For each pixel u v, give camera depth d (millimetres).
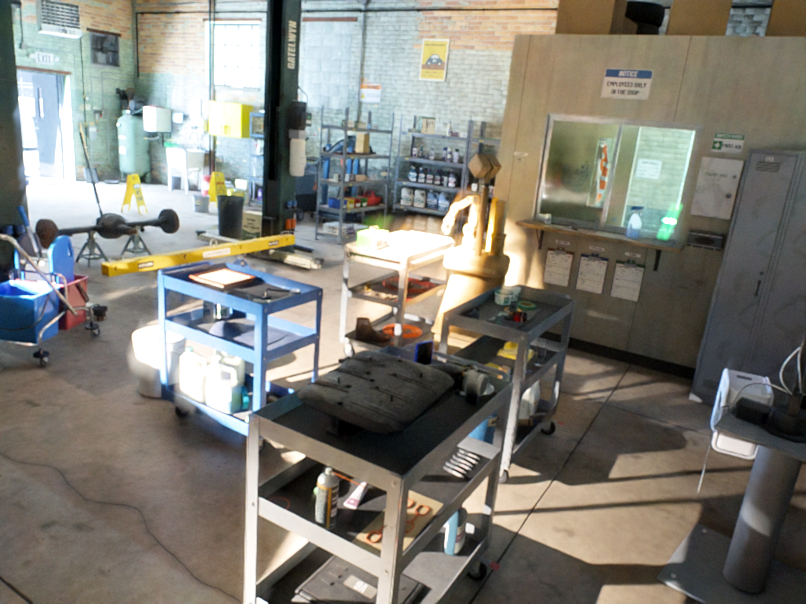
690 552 2711
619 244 4879
